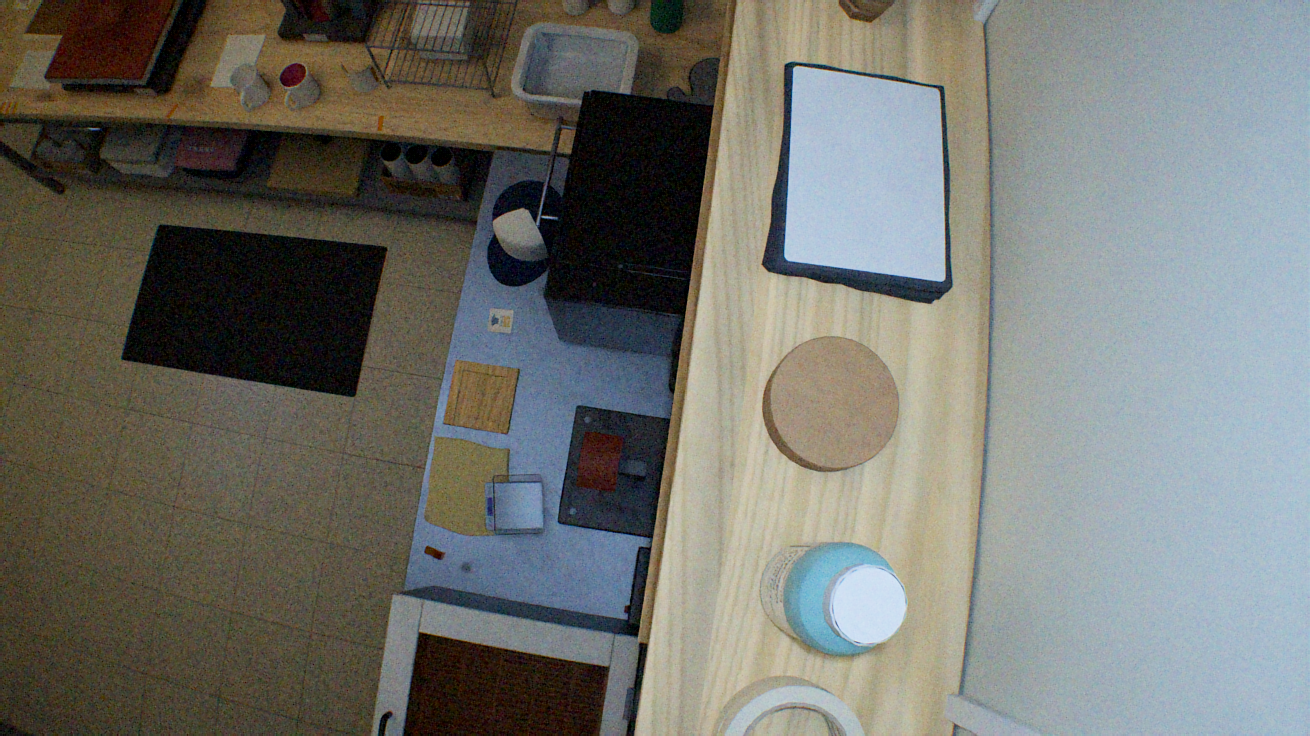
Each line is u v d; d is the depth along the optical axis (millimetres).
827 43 668
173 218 2671
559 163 1840
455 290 2604
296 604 2356
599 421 1657
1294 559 249
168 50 1889
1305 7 261
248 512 2423
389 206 2461
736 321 606
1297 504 253
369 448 2478
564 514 1611
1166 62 379
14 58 1948
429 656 1416
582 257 1435
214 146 2402
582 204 1459
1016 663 471
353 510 2430
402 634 1300
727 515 571
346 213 2671
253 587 2365
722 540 567
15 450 2456
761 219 626
